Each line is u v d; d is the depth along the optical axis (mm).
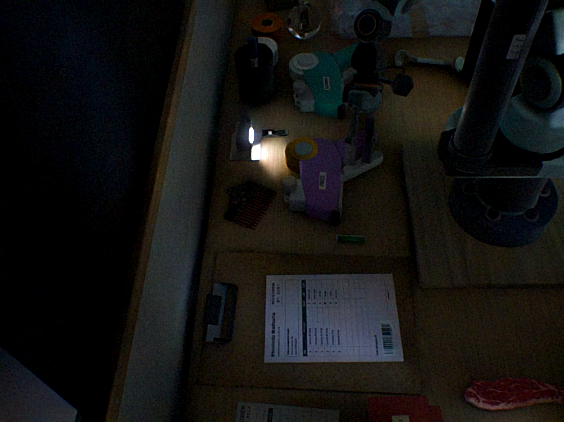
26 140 374
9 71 350
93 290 487
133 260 573
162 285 727
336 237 927
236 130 1024
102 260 509
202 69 1016
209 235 955
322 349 816
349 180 1012
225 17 1308
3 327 345
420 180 980
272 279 891
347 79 1143
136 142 613
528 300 850
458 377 785
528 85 704
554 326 823
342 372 794
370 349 812
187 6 843
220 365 810
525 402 751
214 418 769
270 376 797
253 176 1030
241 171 1039
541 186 827
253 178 1027
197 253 958
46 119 403
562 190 951
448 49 1219
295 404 775
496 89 645
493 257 879
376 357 804
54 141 415
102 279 509
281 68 1211
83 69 470
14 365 484
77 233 454
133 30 607
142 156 635
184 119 864
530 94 707
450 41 1236
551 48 667
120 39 563
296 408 770
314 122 1106
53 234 412
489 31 606
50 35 406
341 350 813
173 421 781
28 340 376
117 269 549
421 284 862
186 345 867
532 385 763
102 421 476
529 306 844
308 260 910
